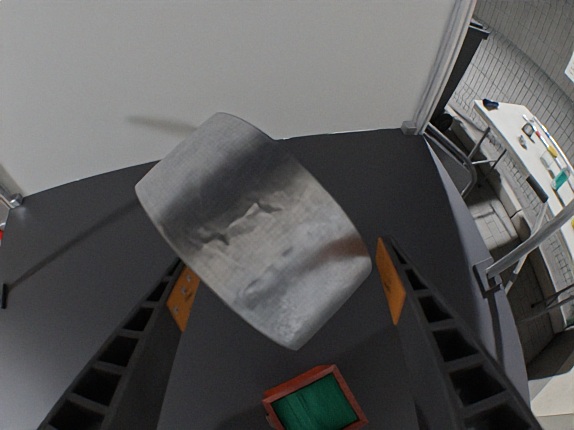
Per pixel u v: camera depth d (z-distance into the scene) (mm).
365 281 440
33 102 345
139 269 444
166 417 318
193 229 83
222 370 364
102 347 61
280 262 85
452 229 491
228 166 89
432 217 506
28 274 420
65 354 349
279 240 85
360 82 508
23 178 479
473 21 1149
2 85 277
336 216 90
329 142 605
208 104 488
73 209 507
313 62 453
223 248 82
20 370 308
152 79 410
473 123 2147
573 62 672
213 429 314
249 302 83
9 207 499
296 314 92
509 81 2930
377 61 466
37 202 517
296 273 87
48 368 327
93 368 56
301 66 457
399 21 388
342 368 367
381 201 524
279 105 527
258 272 84
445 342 61
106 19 288
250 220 84
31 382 301
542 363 860
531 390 687
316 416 243
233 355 377
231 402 339
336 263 93
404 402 331
